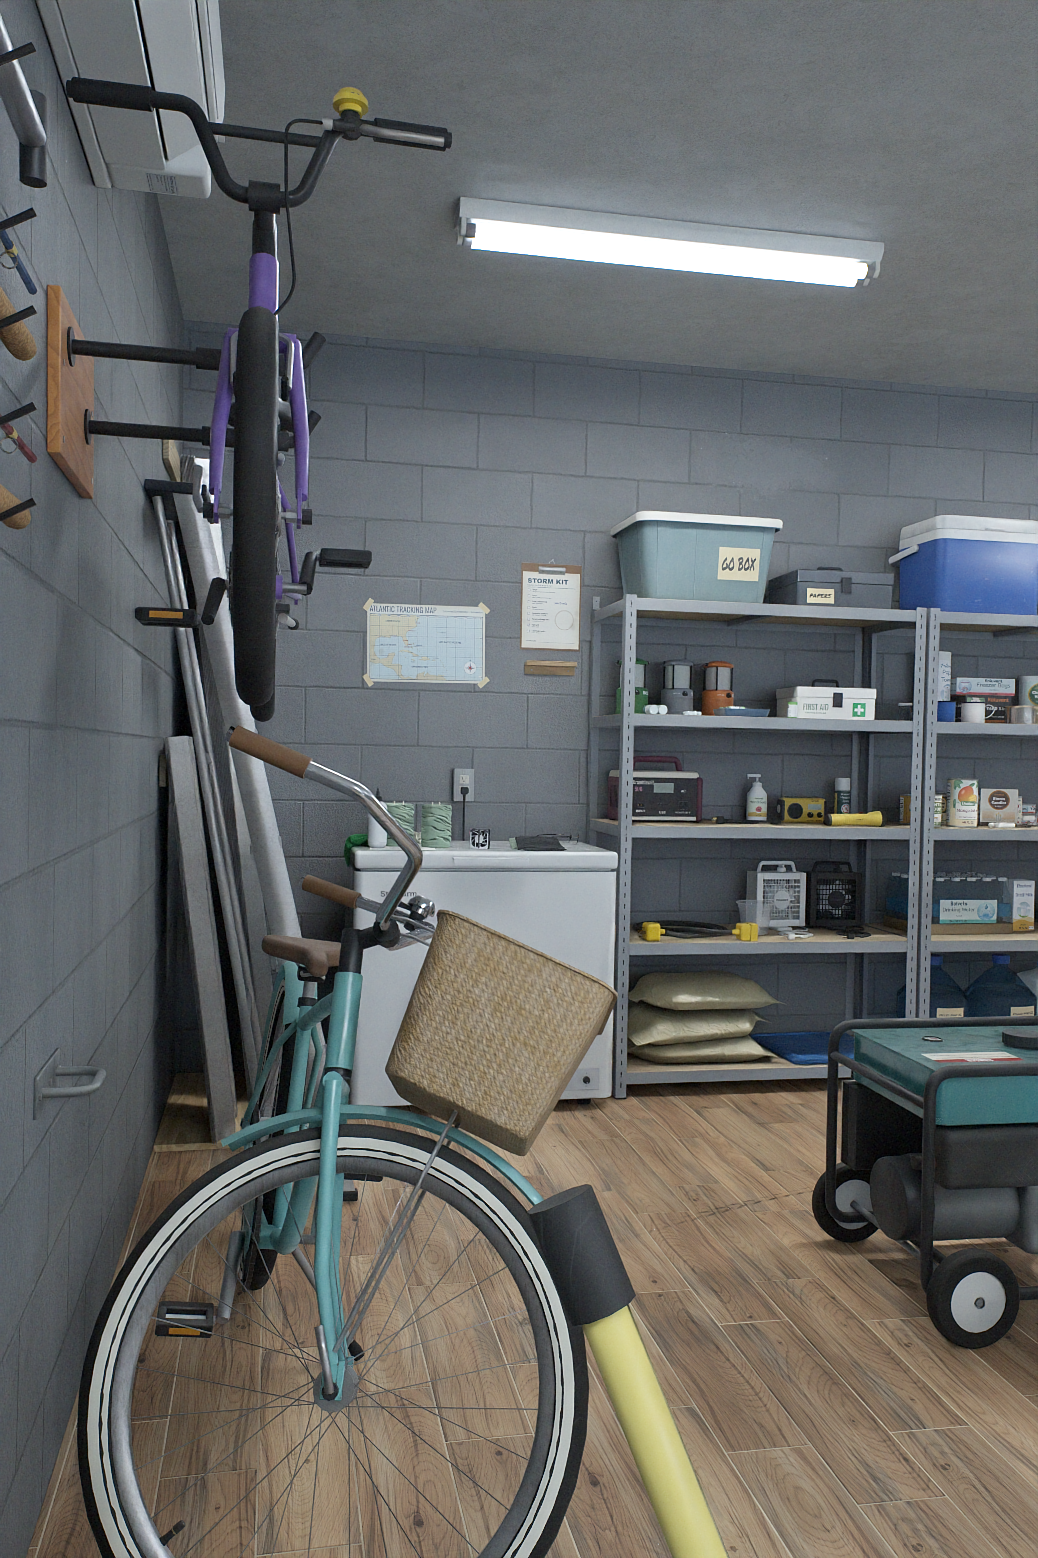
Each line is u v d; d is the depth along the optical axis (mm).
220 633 3072
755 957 4720
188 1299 2588
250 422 1366
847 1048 4511
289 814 4353
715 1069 4215
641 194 3231
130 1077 2933
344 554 2184
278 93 2784
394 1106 4008
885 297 3911
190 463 3855
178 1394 2210
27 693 1639
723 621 4648
